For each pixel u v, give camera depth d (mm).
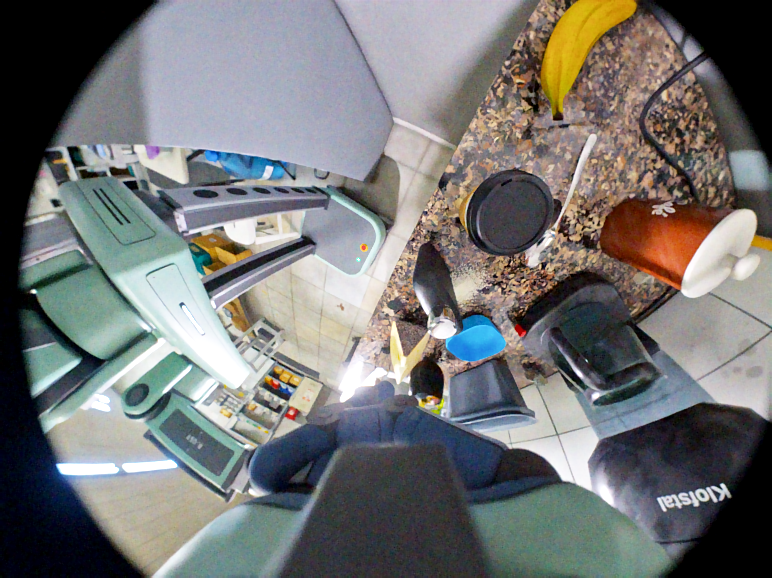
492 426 299
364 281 1345
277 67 142
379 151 723
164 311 114
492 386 287
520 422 257
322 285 1470
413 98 405
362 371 497
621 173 101
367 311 1563
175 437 143
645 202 89
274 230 1191
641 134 69
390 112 567
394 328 286
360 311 1583
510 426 270
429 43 174
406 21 135
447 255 216
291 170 879
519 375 365
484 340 287
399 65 265
